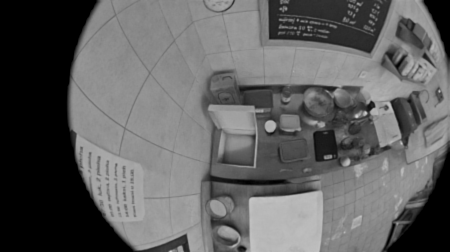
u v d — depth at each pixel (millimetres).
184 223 295
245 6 472
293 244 327
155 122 320
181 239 209
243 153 762
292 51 715
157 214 187
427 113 613
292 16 502
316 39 606
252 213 461
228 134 835
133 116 221
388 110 1054
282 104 944
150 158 266
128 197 111
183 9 390
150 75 292
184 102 515
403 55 384
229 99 809
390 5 225
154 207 193
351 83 933
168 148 372
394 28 352
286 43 640
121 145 159
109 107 130
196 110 629
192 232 306
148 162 251
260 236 378
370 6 318
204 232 372
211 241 375
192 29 516
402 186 759
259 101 857
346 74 845
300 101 950
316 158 712
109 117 129
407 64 355
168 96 399
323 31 553
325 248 639
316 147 735
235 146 788
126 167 153
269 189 615
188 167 484
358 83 923
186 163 475
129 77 200
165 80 376
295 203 480
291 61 786
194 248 233
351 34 525
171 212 260
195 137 596
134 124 222
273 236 374
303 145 699
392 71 551
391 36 420
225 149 778
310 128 828
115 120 150
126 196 105
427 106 619
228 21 541
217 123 683
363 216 803
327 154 700
